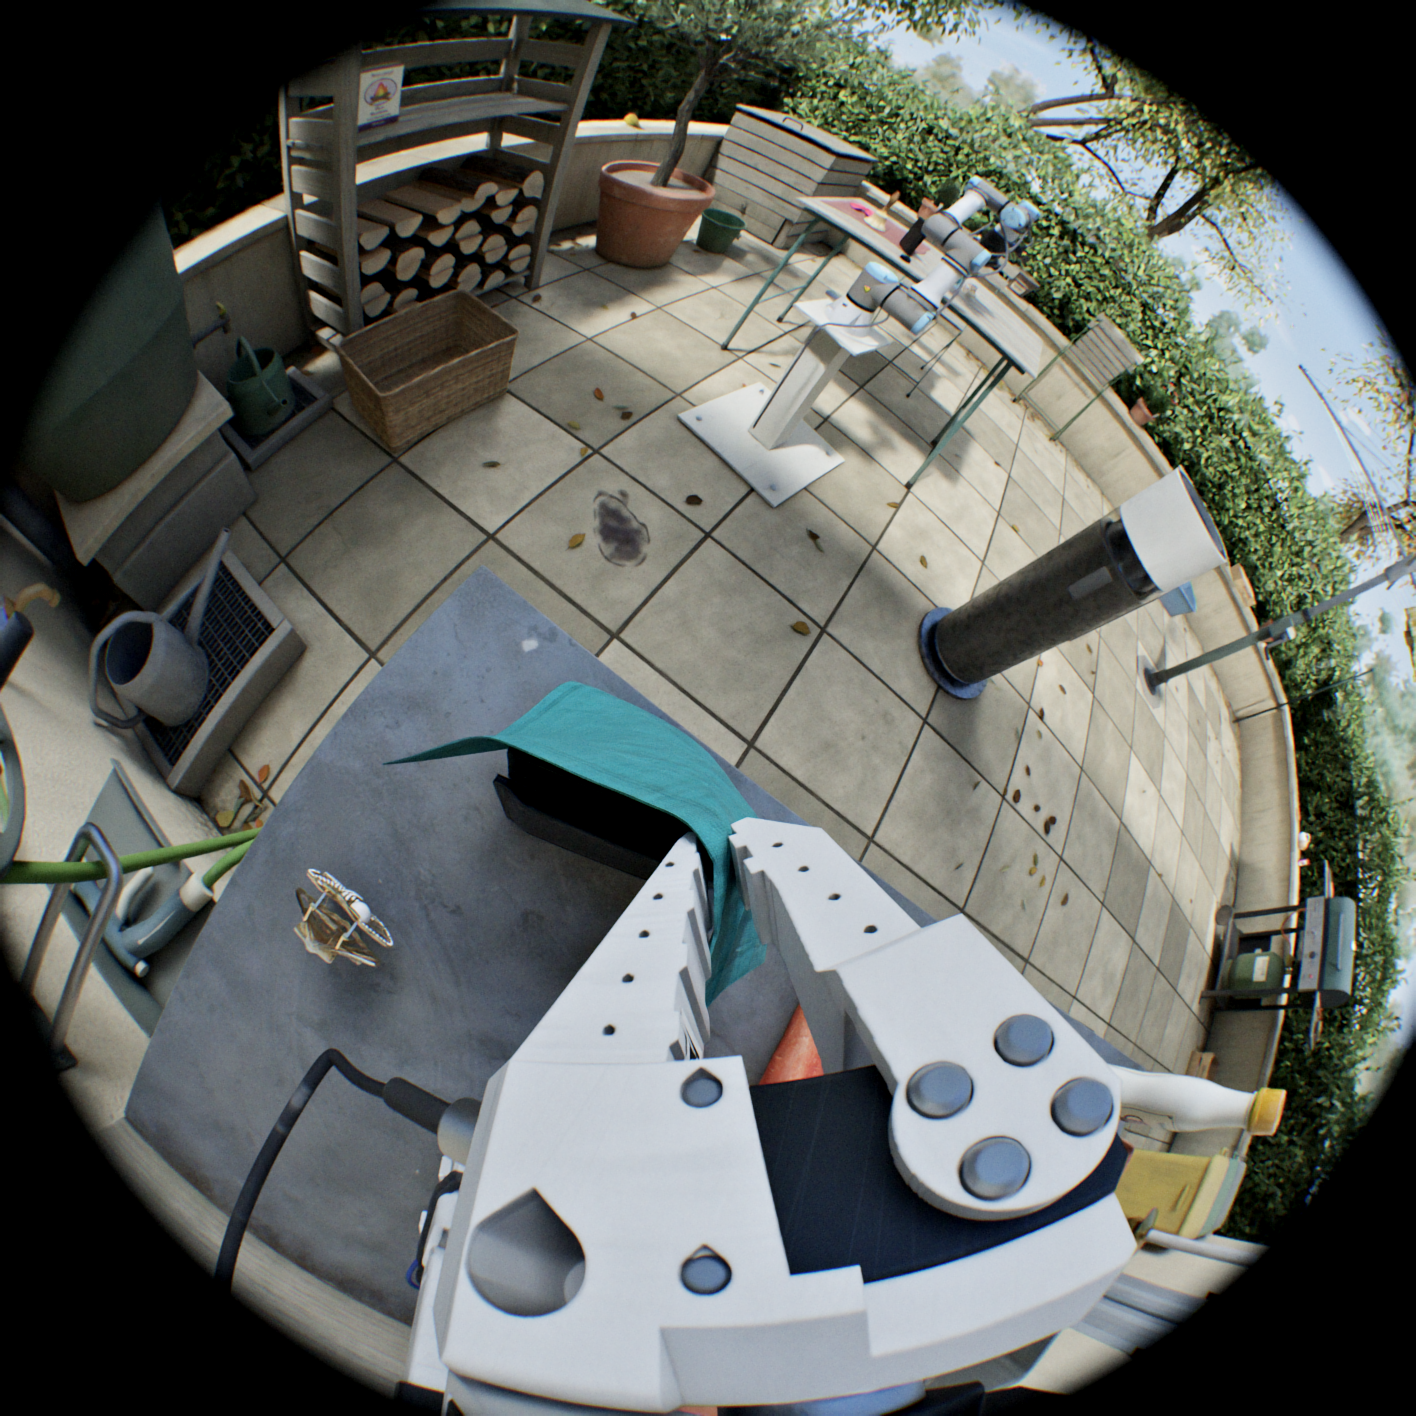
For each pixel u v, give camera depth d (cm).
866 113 169.9
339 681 94.9
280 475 97.3
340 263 72.3
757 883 9.0
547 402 133.8
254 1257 8.5
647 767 14.4
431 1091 20.1
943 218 77.8
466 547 114.1
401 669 26.2
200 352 69.7
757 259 207.1
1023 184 167.8
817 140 148.9
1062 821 165.3
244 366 78.9
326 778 23.0
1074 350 218.8
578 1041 5.7
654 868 18.3
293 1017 18.2
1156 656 244.2
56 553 44.6
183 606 72.5
